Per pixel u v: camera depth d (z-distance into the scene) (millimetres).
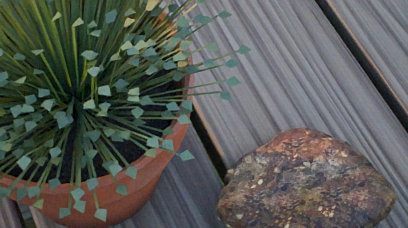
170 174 554
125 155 442
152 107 459
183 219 536
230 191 510
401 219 535
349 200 481
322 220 471
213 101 587
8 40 442
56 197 414
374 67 605
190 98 440
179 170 556
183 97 440
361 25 625
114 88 446
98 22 473
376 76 606
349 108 583
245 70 602
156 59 401
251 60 607
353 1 639
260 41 617
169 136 426
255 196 502
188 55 398
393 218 536
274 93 591
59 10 420
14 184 367
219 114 581
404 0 639
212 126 575
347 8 635
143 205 535
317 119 578
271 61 606
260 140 569
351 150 523
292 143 538
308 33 621
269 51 612
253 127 575
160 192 546
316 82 596
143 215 537
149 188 500
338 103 586
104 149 395
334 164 513
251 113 581
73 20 461
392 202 482
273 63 605
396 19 629
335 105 585
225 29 623
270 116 580
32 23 446
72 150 444
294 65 604
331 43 616
